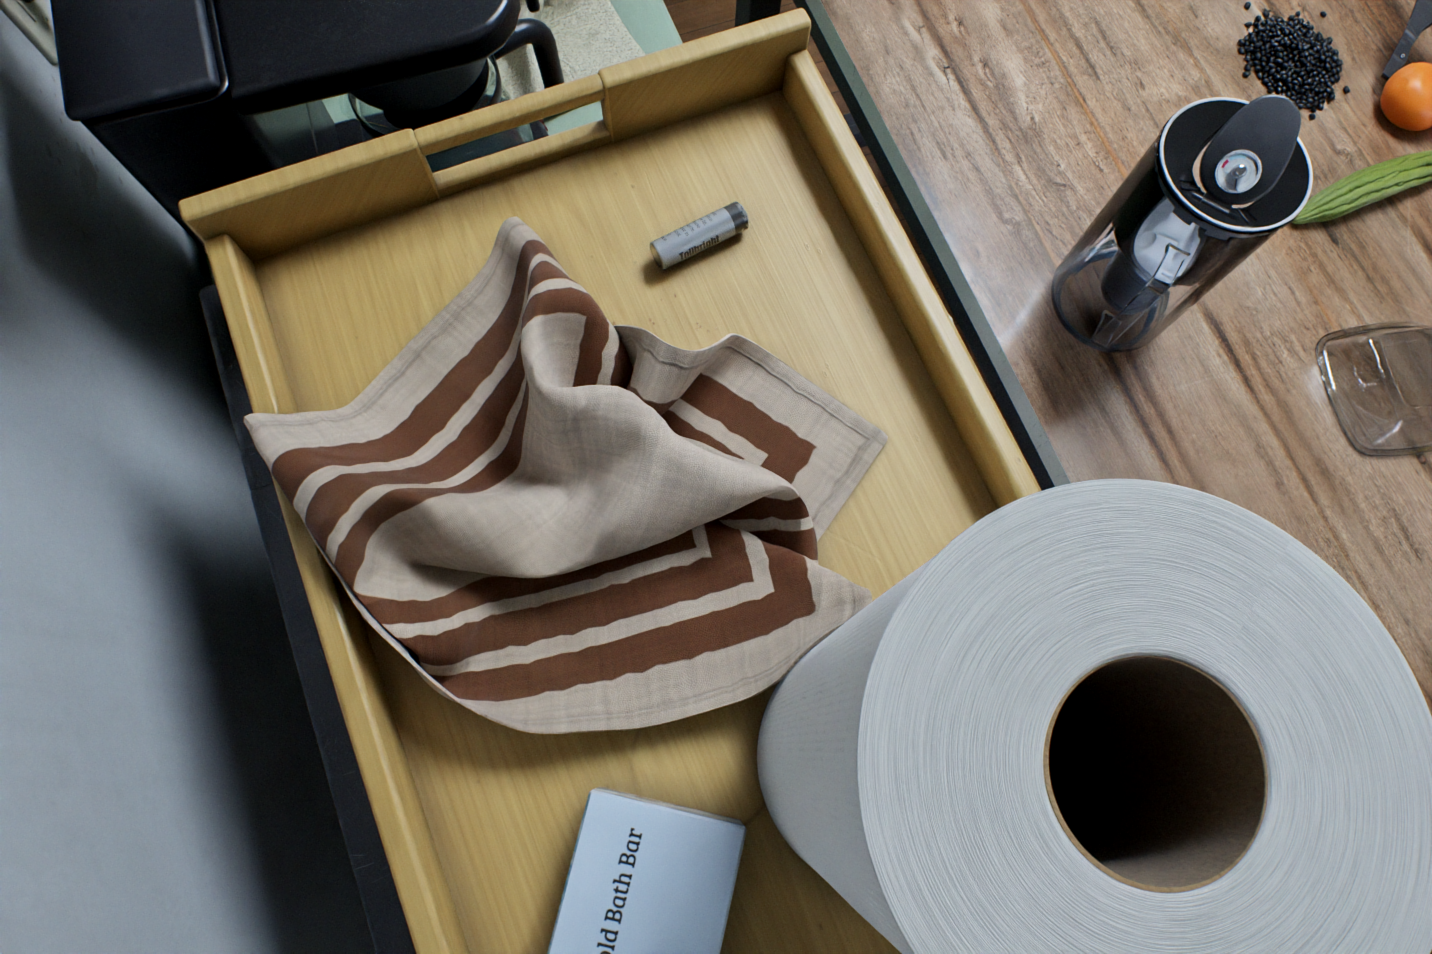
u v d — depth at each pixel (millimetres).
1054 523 171
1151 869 172
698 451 360
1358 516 824
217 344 452
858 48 945
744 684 368
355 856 389
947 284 939
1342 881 155
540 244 411
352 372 418
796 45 444
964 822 156
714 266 442
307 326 424
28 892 335
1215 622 167
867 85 932
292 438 370
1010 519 171
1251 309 879
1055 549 170
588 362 397
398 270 434
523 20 619
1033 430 853
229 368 448
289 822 566
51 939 338
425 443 407
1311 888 155
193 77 444
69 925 349
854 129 1579
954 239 886
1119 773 215
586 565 374
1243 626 167
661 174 455
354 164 402
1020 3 971
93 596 447
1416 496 832
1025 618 166
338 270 433
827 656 242
